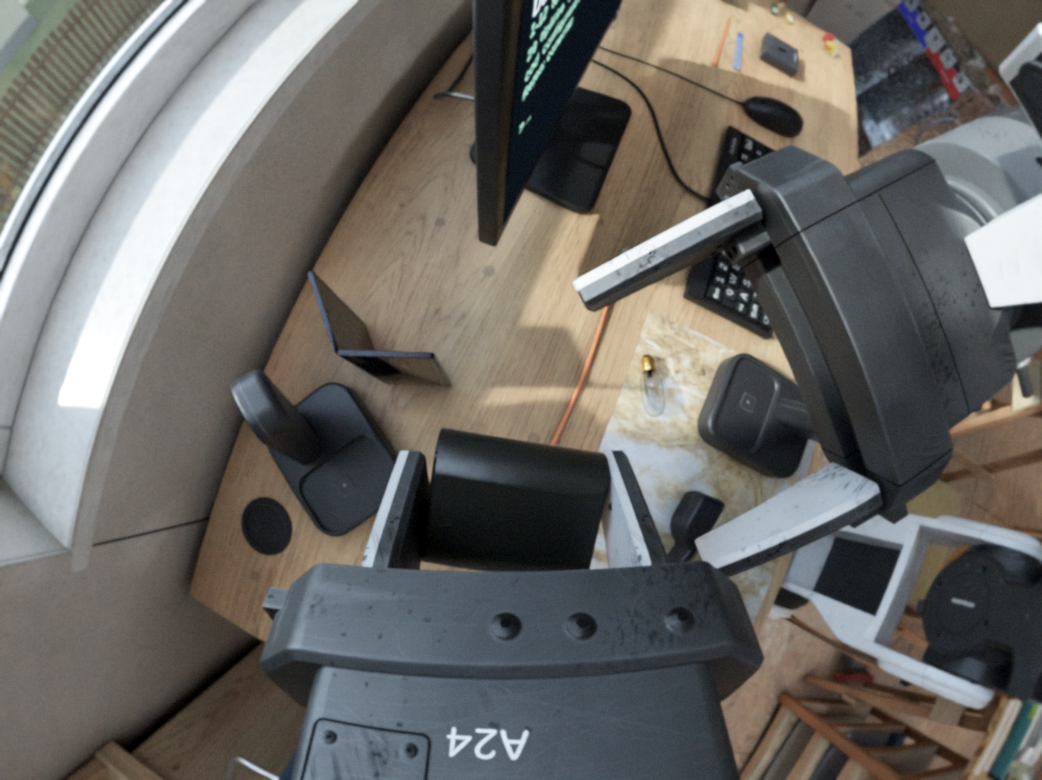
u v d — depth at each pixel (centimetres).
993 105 58.5
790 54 55.5
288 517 42.7
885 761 67.8
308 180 39.8
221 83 28.3
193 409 35.9
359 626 7.6
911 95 88.3
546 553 13.5
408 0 37.3
